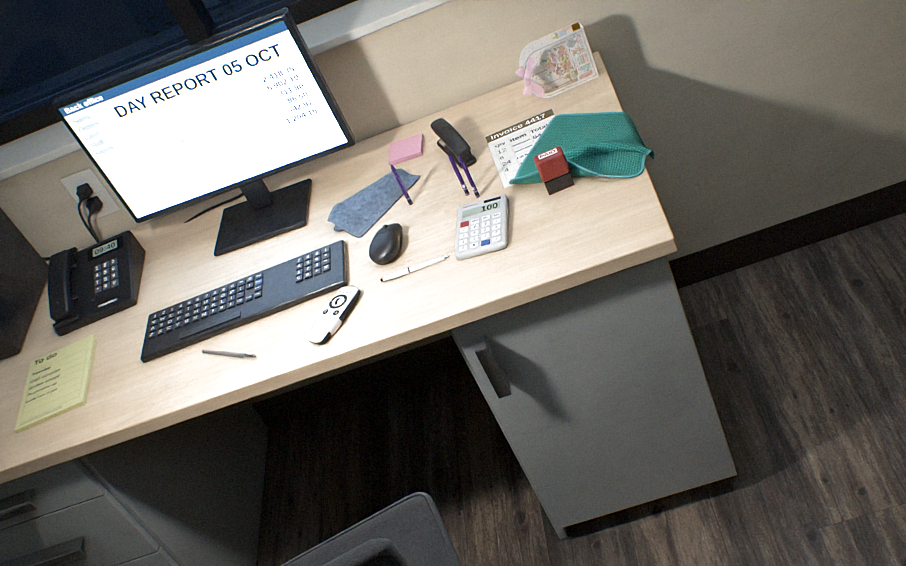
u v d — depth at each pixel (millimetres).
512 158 2086
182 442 2411
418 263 1945
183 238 2345
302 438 2842
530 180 1975
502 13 2210
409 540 1838
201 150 2153
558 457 2089
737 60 2325
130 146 2140
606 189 1898
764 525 2130
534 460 2089
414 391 2814
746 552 2100
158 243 2371
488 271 1849
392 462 2650
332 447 2772
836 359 2371
